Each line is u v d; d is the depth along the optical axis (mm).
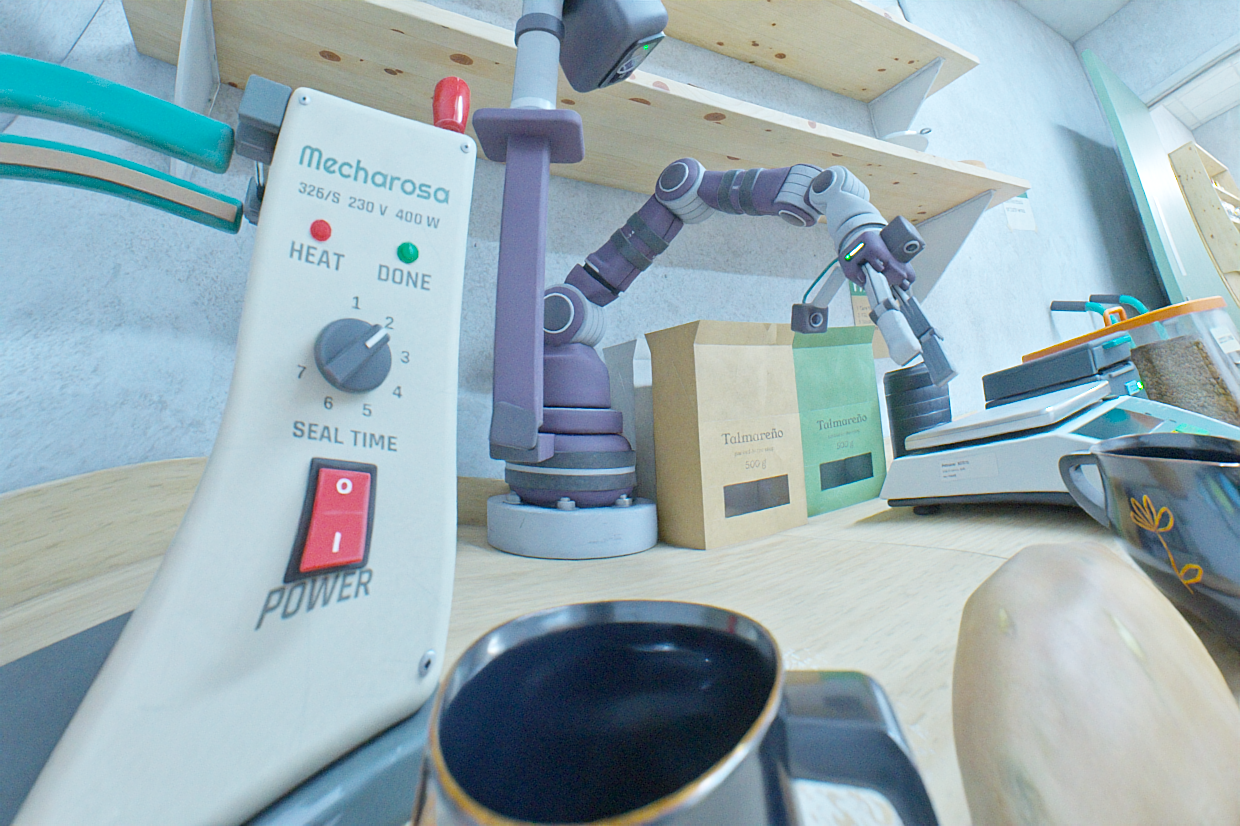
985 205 1015
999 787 121
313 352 197
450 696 103
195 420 416
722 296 865
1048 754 122
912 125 1427
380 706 146
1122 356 559
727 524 432
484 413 590
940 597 246
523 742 118
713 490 449
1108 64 2626
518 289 289
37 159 263
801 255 996
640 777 123
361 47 572
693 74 1100
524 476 443
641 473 542
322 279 217
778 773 87
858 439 594
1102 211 1953
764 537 436
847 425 601
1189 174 3173
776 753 88
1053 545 176
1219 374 536
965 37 1933
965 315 1145
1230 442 253
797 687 102
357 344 190
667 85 669
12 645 289
